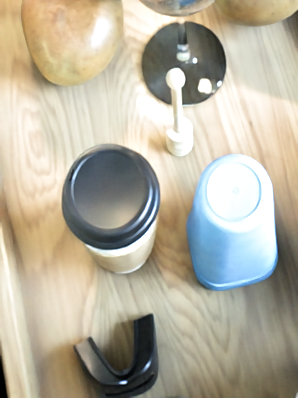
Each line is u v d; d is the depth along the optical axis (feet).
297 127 2.316
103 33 2.292
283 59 2.402
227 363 2.090
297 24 2.440
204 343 2.117
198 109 2.373
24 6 2.359
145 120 2.379
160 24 2.493
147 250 2.094
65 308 2.196
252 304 2.141
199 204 1.936
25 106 2.440
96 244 1.923
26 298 2.219
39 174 2.353
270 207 1.917
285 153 2.291
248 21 2.333
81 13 2.286
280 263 2.174
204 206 1.924
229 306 2.147
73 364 2.135
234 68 2.409
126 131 2.373
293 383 2.049
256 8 2.293
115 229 1.899
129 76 2.439
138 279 2.204
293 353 2.079
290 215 2.221
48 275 2.237
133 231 1.908
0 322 2.035
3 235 2.131
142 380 2.034
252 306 2.139
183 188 2.288
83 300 2.199
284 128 2.320
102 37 2.291
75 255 2.250
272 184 2.261
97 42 2.286
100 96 2.425
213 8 2.493
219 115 2.358
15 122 2.424
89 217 1.922
